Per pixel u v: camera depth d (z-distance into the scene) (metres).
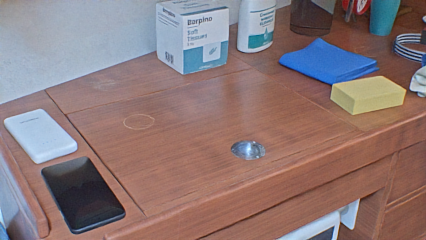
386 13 1.267
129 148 0.786
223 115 0.892
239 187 0.675
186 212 0.633
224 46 1.070
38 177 0.710
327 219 0.917
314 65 1.052
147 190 0.694
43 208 0.652
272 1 1.140
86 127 0.836
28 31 0.917
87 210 0.639
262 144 0.812
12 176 0.666
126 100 0.927
